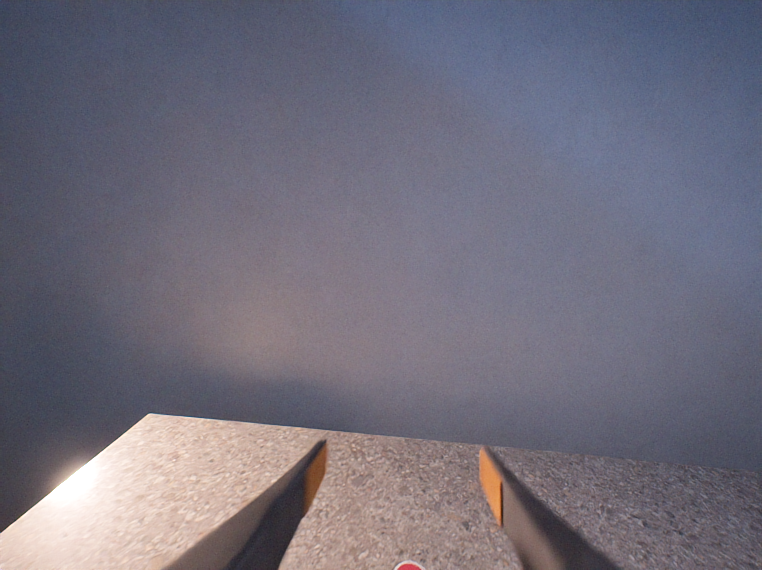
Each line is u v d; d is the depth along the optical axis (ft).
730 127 2.471
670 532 1.832
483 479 0.460
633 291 2.723
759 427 2.938
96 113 2.533
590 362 2.849
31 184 2.645
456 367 2.881
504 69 2.423
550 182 2.570
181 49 2.437
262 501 0.326
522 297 2.750
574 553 0.260
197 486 1.826
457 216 2.632
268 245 2.705
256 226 2.677
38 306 2.842
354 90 2.469
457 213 2.628
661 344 2.807
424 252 2.693
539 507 0.325
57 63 2.470
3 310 2.855
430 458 2.224
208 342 2.878
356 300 2.781
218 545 0.261
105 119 2.540
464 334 2.821
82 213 2.682
